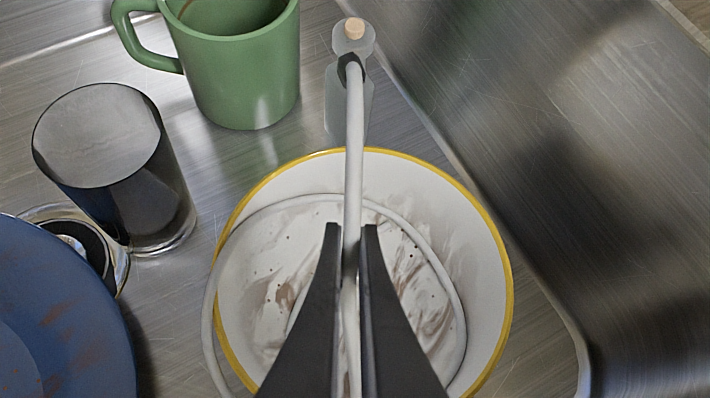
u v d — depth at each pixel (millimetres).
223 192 364
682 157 228
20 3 371
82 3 393
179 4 342
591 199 284
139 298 330
